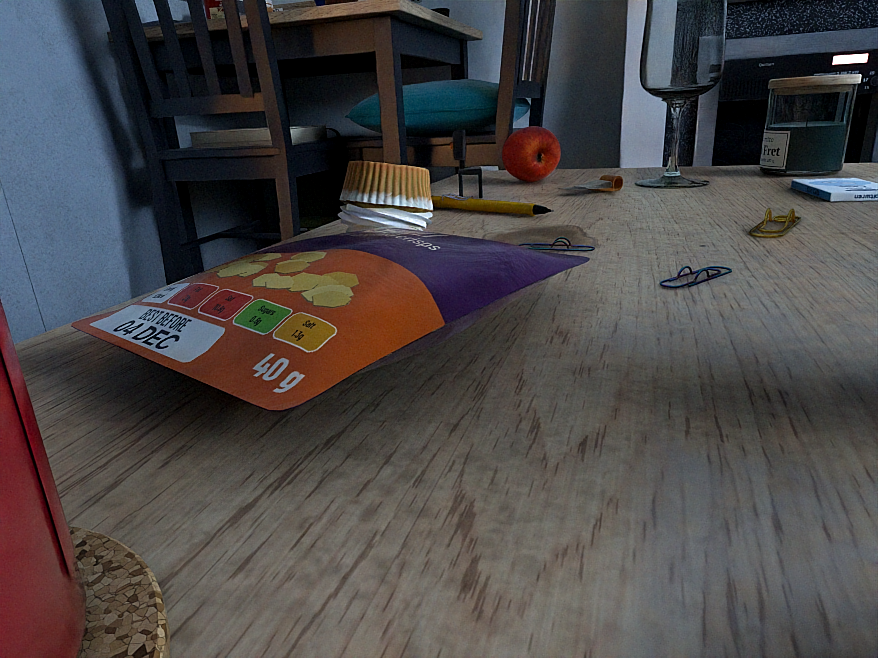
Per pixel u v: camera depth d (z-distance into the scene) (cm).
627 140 170.2
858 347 21.0
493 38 188.0
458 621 10.6
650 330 23.5
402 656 10.0
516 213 50.0
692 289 28.3
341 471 15.3
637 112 166.9
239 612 11.1
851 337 21.8
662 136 167.0
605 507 13.4
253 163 142.4
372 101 149.7
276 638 10.5
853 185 51.0
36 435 8.8
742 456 15.0
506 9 130.7
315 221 198.5
